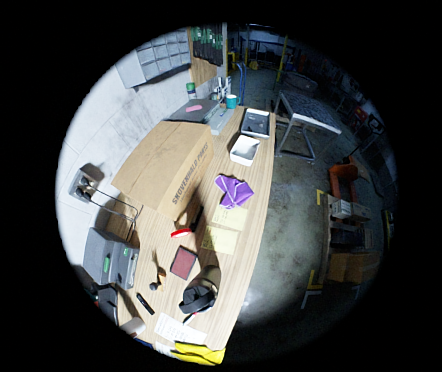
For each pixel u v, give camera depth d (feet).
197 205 1.516
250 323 2.713
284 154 5.276
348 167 4.275
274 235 4.105
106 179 1.279
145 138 1.290
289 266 3.597
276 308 2.928
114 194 1.494
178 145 1.190
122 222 1.391
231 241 1.331
